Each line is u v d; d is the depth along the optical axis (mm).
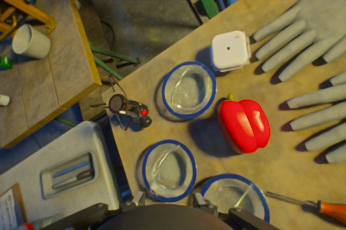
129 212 72
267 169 359
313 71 356
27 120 955
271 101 374
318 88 349
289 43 356
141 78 495
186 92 443
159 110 462
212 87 398
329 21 335
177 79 457
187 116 408
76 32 922
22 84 1016
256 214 338
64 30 957
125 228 58
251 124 319
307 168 336
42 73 968
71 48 917
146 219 62
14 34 991
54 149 656
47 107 915
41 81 962
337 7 332
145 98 482
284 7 392
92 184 575
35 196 655
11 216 677
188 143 423
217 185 367
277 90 373
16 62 1070
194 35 458
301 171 339
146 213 67
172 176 424
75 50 905
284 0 395
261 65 391
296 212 332
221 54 384
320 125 339
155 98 471
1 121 1034
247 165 372
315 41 347
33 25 1062
